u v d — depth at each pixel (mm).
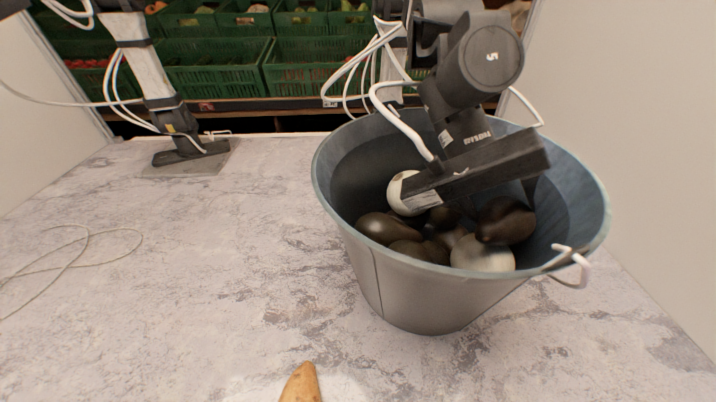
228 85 1249
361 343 371
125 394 327
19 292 435
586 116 527
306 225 548
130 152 785
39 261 483
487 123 284
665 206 397
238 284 444
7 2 276
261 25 1445
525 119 715
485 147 222
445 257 406
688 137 367
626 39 446
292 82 1250
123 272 464
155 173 680
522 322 392
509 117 789
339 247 503
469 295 243
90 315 405
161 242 516
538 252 311
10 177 590
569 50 563
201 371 346
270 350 365
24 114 619
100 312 408
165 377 341
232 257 487
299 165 724
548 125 631
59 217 572
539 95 658
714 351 347
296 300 421
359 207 451
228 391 329
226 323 394
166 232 536
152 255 492
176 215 574
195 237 525
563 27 577
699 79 353
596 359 353
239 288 438
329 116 2265
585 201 272
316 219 562
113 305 417
